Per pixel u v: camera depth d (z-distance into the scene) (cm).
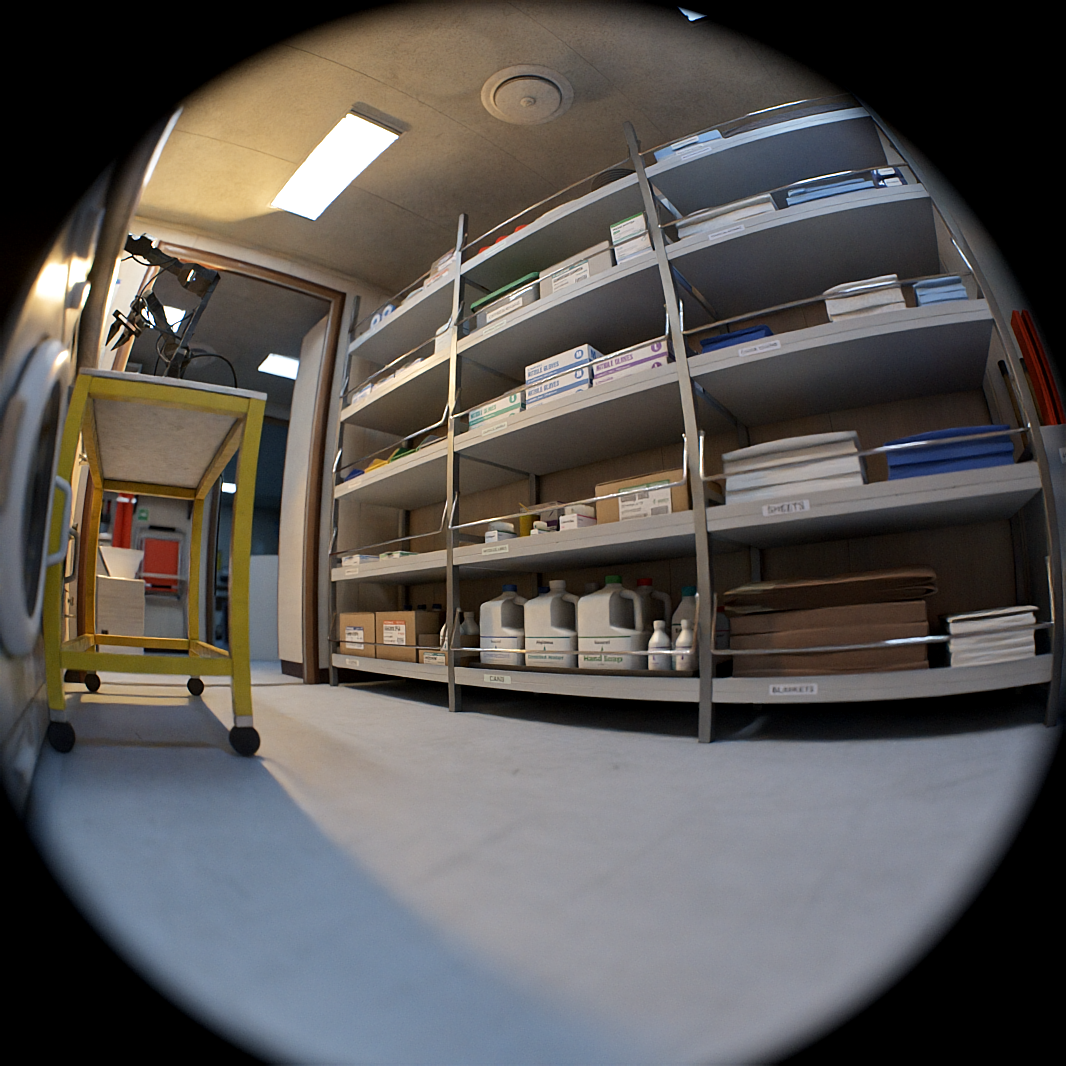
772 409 133.8
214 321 273.6
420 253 242.7
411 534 263.7
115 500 304.9
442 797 79.0
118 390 78.2
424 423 247.4
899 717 97.9
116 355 157.8
